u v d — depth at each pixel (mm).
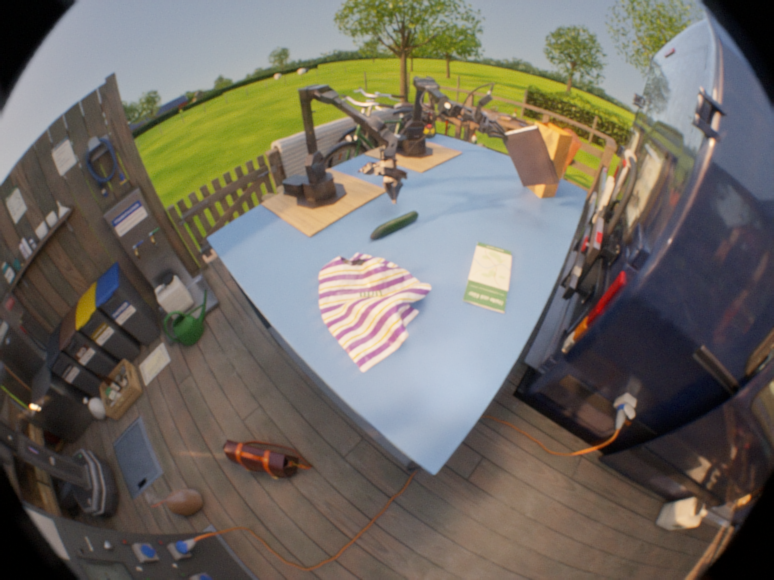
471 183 1079
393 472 1091
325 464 1115
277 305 671
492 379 525
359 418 1073
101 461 745
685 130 320
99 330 1080
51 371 684
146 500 761
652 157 711
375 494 1016
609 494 804
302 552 783
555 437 1119
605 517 713
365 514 948
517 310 639
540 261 755
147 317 1468
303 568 713
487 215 914
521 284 695
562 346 1116
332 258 781
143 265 1479
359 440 1203
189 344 1535
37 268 632
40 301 703
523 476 1010
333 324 623
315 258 784
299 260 781
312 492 1012
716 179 228
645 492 708
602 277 975
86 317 955
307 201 975
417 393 515
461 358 562
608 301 750
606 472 903
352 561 770
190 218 1741
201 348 1539
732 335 292
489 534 828
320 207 953
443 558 768
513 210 942
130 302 1275
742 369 244
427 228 863
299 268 758
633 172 659
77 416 843
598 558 534
